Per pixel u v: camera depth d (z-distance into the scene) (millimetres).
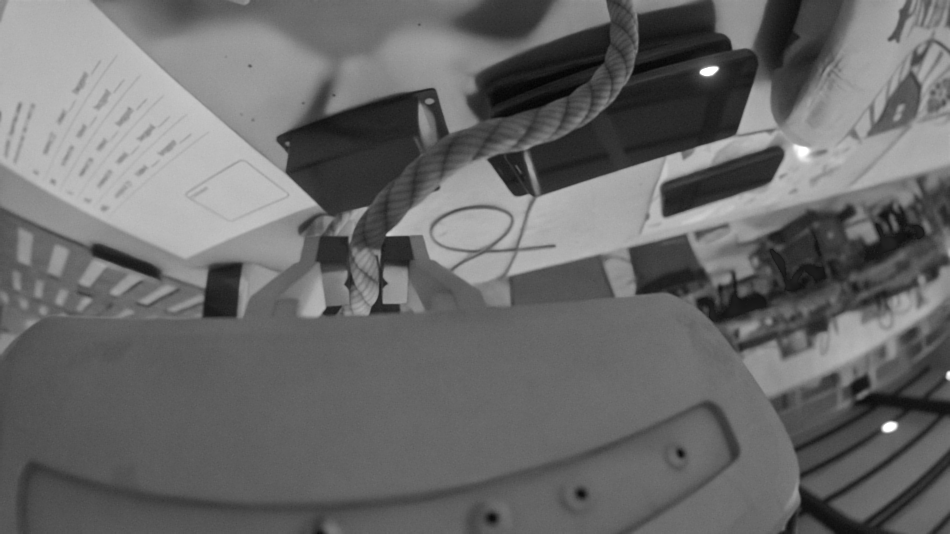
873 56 60
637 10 128
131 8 67
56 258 202
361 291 107
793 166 272
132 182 165
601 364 66
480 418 51
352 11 117
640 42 143
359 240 95
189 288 359
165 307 411
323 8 112
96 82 86
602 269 2563
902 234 1429
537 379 60
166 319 50
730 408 59
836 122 108
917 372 4667
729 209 369
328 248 95
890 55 53
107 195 164
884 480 2578
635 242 446
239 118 156
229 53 116
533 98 162
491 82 167
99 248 221
